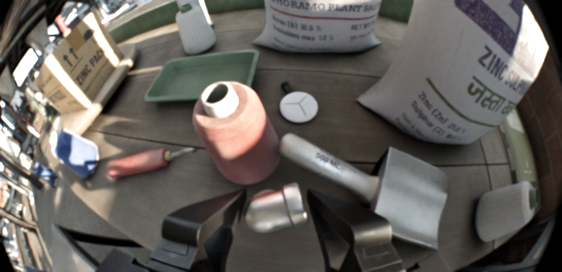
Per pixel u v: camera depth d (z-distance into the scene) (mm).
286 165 233
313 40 296
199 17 320
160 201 219
